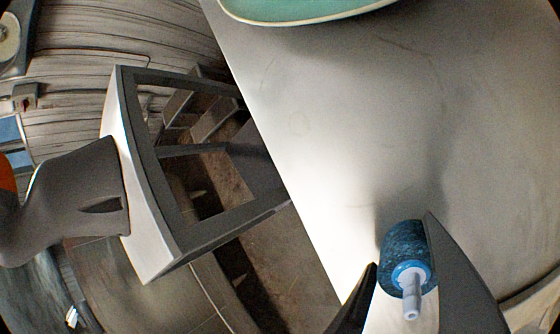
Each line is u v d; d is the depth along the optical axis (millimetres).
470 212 51
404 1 50
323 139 81
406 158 64
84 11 269
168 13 549
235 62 99
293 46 81
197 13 629
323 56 75
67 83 467
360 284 56
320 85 78
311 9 62
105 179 260
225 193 1421
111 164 273
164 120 1104
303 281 1176
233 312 954
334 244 84
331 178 81
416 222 60
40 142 536
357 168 75
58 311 853
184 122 1477
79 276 424
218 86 587
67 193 199
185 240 241
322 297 1117
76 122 702
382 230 72
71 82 483
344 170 78
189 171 1635
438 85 53
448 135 54
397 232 60
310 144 84
